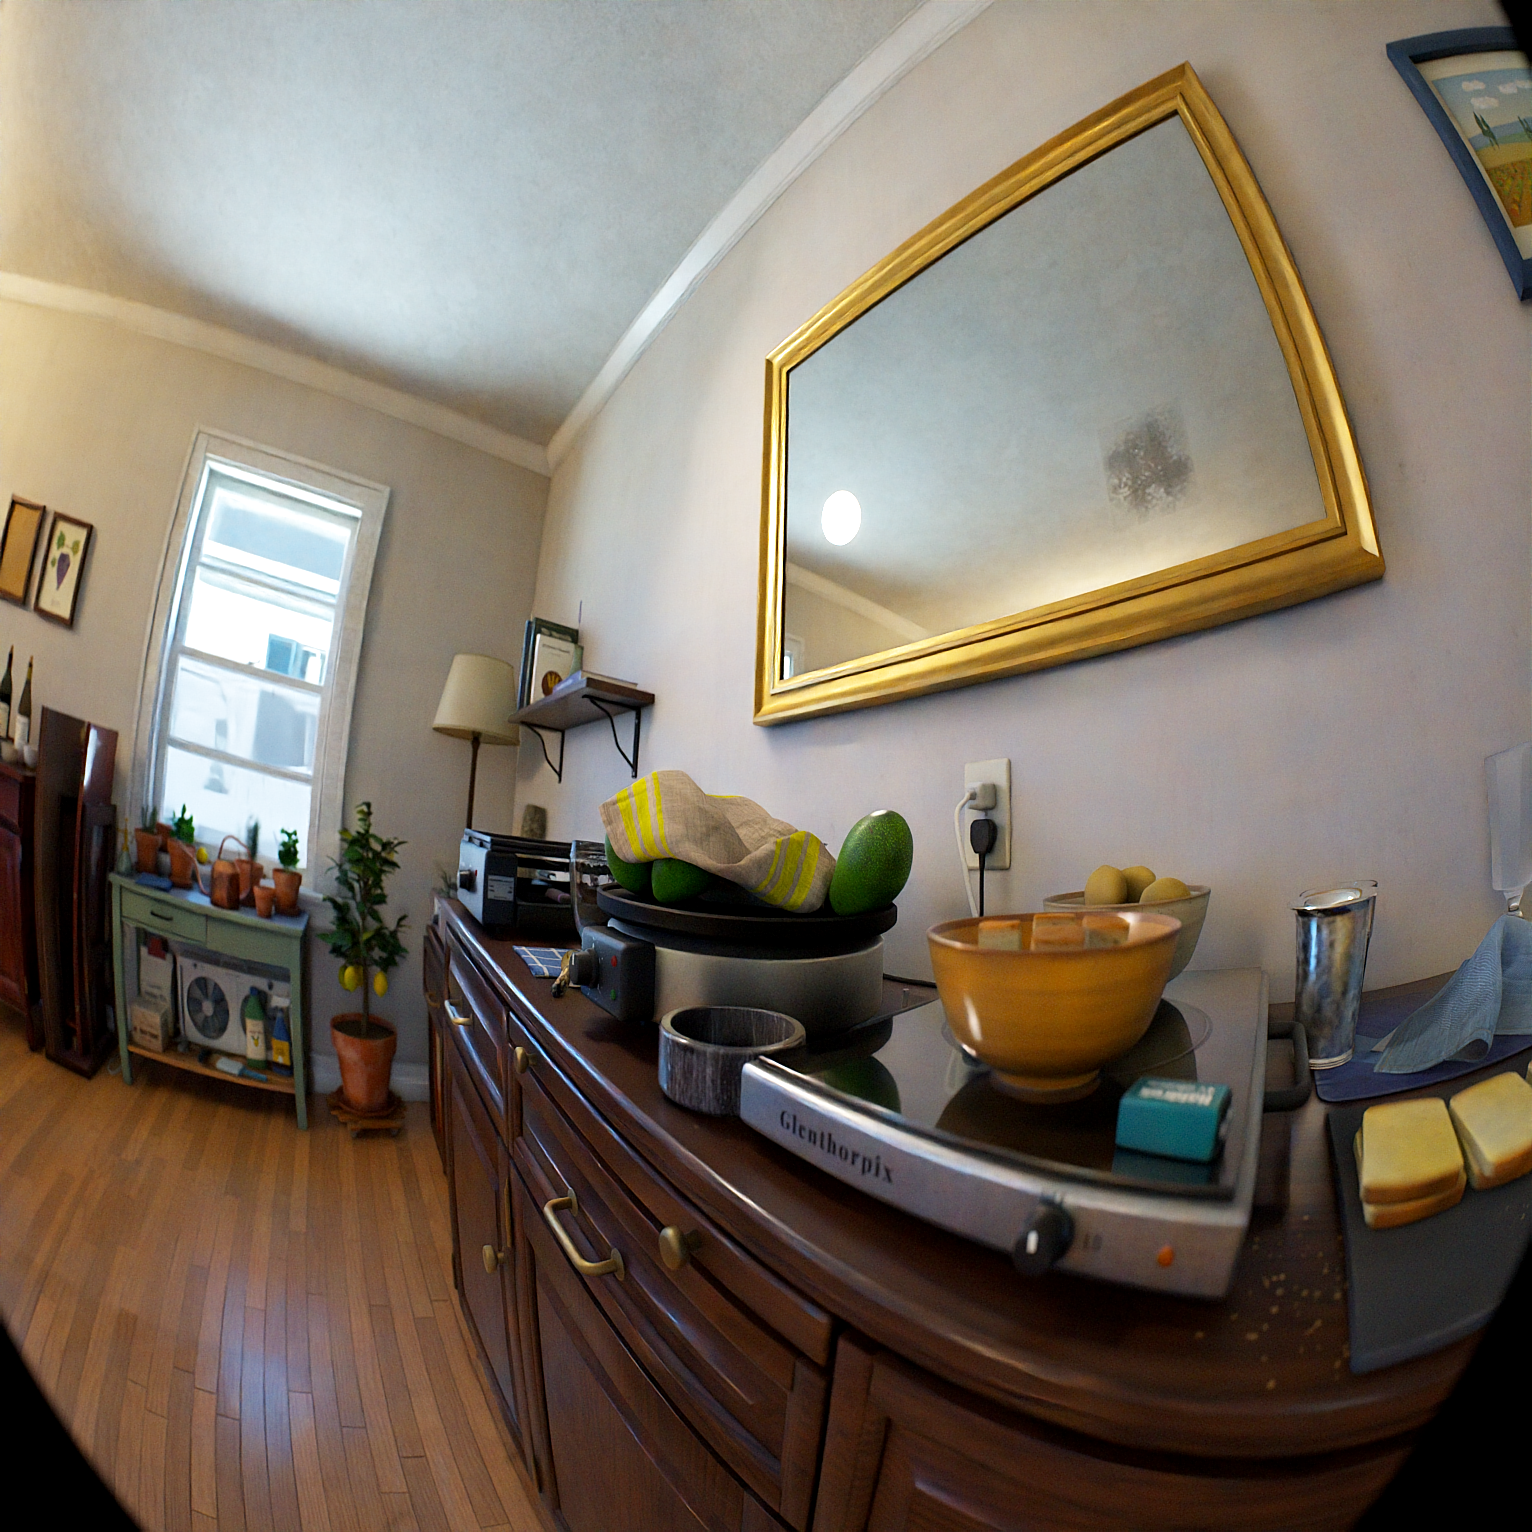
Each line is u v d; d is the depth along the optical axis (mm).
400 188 1310
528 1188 490
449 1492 403
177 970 1206
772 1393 201
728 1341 236
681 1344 261
